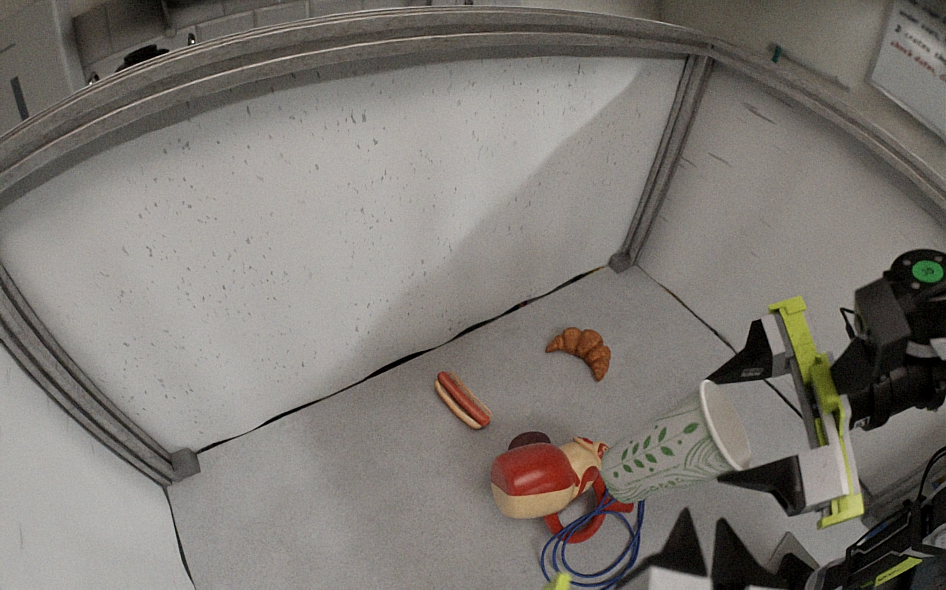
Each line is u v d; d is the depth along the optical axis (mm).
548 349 792
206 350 470
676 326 885
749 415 721
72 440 307
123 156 273
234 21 741
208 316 446
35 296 262
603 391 751
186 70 238
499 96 500
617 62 570
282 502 545
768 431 693
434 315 724
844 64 960
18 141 159
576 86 565
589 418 708
